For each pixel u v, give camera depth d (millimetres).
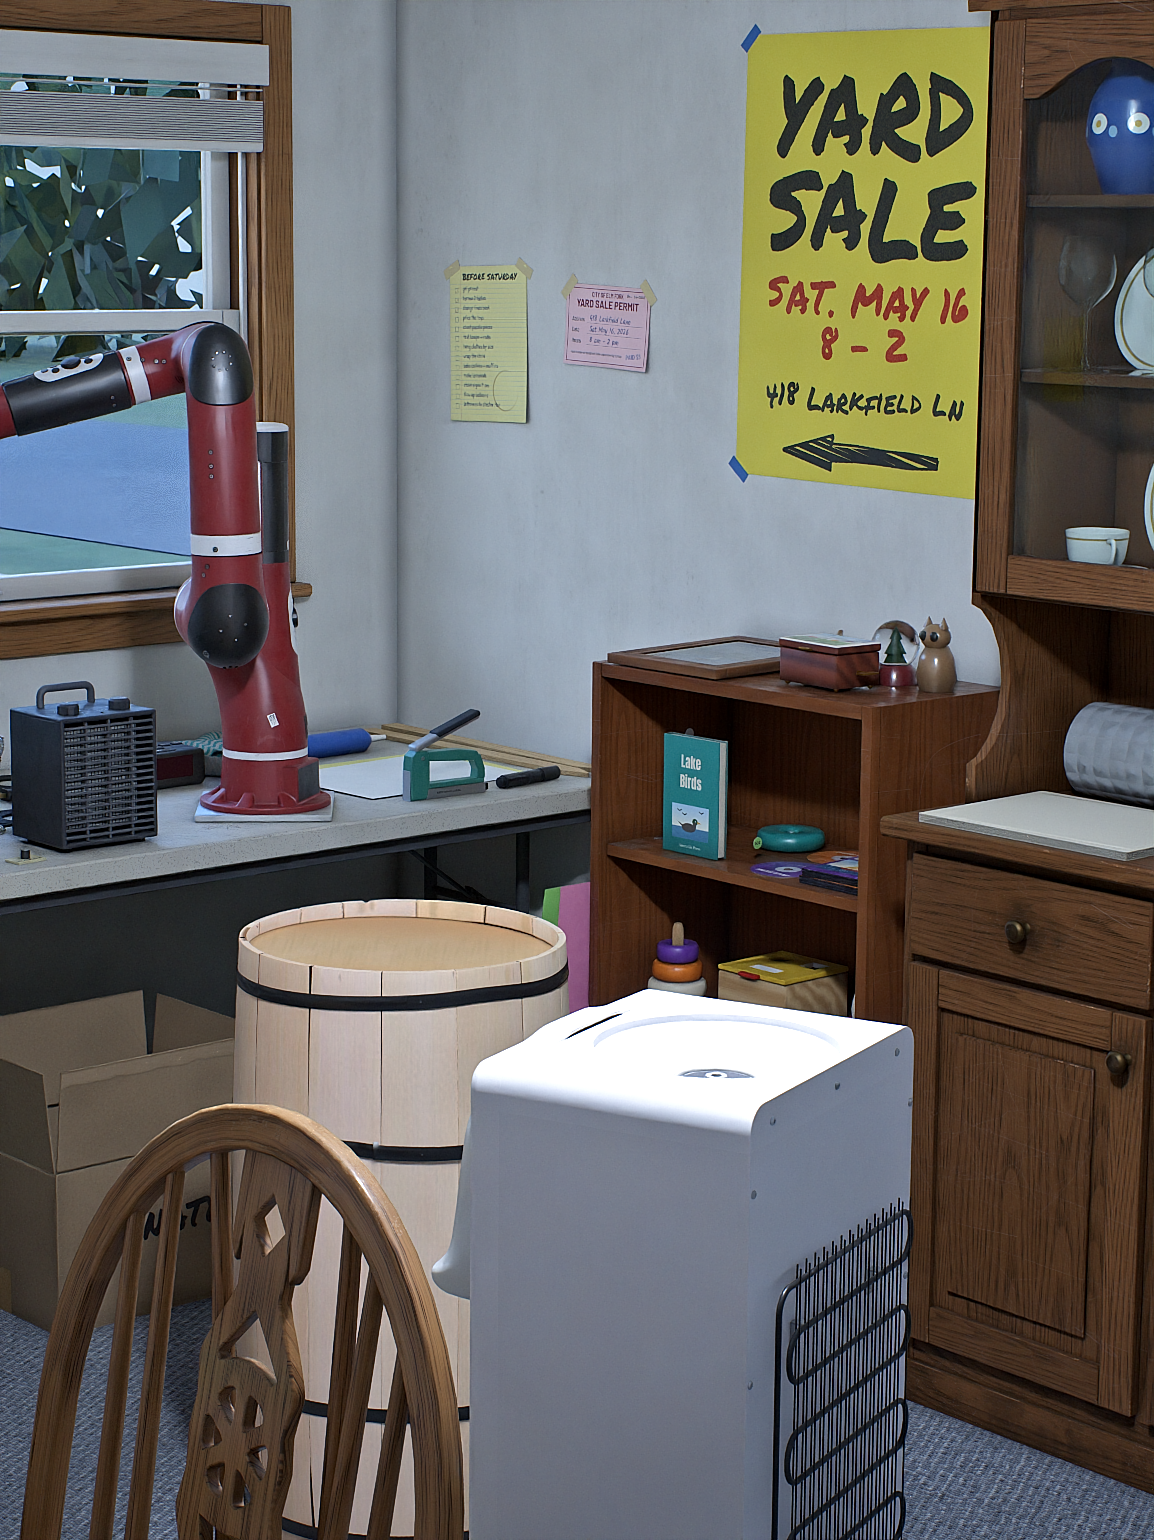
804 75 4971
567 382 5479
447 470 5756
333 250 5702
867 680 4731
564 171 5425
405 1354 1836
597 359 5411
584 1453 2469
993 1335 4348
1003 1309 4331
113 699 4702
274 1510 1938
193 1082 4814
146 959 5639
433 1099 3794
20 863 4565
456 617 5783
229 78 5447
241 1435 1969
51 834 4654
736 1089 2403
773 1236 2405
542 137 5459
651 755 5113
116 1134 4738
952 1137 4368
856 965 4646
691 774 4963
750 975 4961
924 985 4373
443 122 5656
